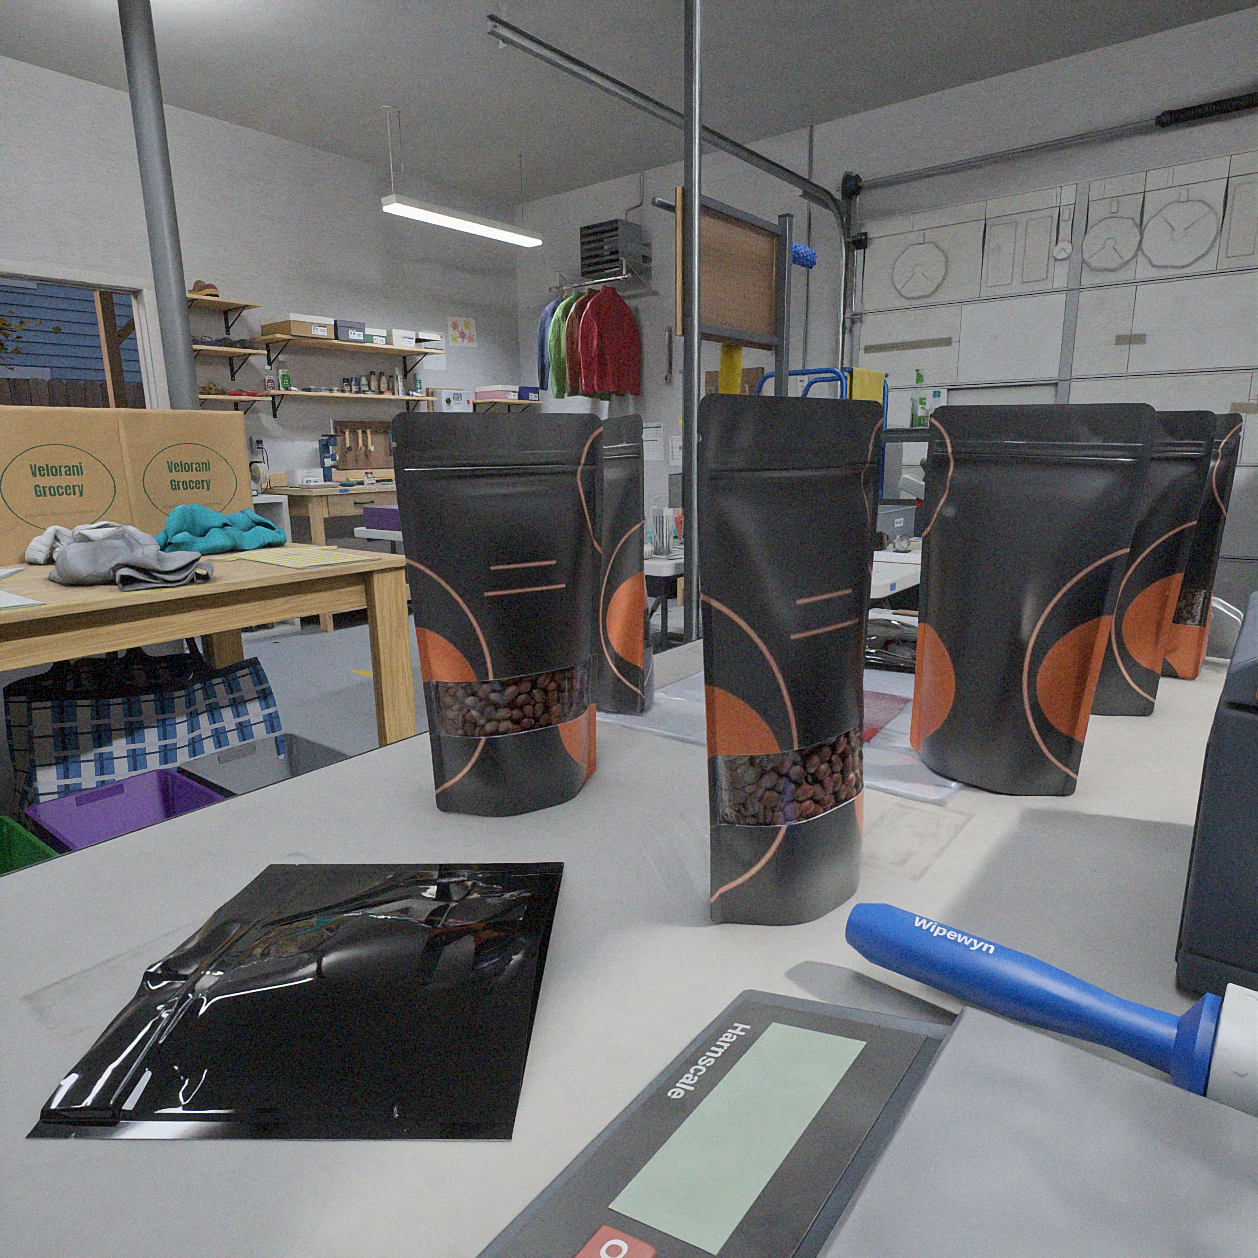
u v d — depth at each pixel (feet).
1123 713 2.290
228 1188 0.863
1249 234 12.755
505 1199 0.846
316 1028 1.054
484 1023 1.049
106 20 12.293
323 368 18.360
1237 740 1.037
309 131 16.682
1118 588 1.652
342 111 15.721
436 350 19.366
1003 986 1.011
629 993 1.161
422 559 1.616
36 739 6.192
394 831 1.665
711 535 1.170
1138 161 13.583
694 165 8.025
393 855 1.566
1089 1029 0.959
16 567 6.147
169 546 6.596
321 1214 0.832
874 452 1.398
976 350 15.469
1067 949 1.247
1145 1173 0.676
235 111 15.649
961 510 1.837
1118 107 13.618
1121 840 1.583
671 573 9.187
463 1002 1.076
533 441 1.692
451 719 1.691
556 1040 1.072
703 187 18.511
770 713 1.243
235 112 15.695
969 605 1.815
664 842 1.602
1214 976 1.100
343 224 18.306
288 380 17.521
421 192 19.765
